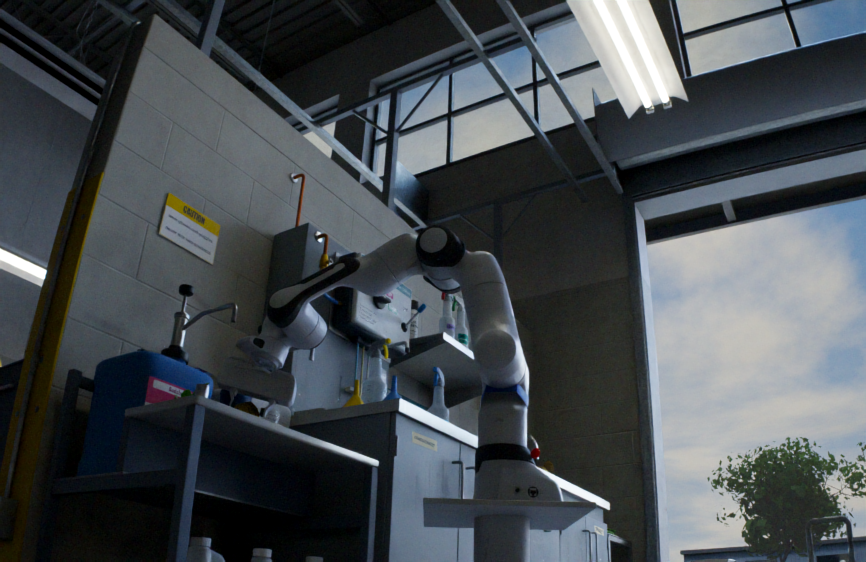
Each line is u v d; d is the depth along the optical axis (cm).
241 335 242.7
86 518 179.4
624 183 483.8
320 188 295.4
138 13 661.3
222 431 164.5
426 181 585.2
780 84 385.5
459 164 571.5
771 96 390.8
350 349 267.6
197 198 232.3
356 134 654.1
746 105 399.2
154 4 600.6
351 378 265.5
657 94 359.2
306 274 250.8
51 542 162.5
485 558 141.5
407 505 202.9
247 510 193.9
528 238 512.2
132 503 193.4
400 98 384.6
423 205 567.5
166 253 217.6
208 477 172.7
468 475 237.9
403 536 198.7
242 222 250.8
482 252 167.5
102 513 184.1
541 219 511.5
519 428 151.3
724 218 600.2
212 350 229.8
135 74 213.2
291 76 749.1
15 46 317.7
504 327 155.0
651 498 400.8
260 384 170.9
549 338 477.4
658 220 619.6
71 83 348.6
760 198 576.2
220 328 234.4
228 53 349.8
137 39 221.7
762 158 427.7
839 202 551.4
